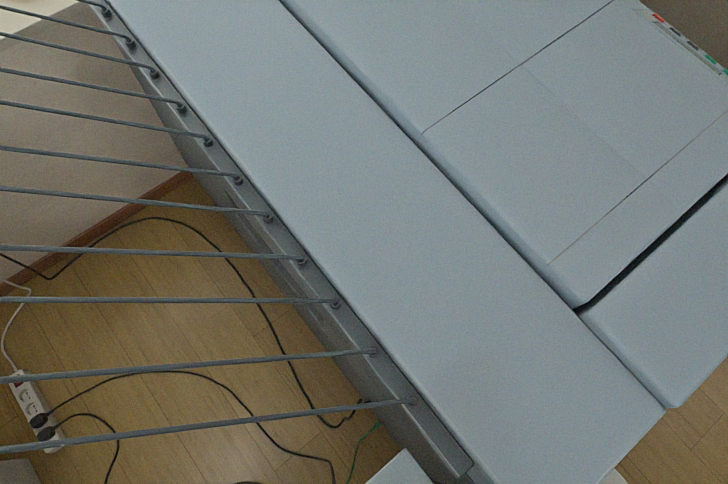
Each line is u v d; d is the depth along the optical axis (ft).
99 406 5.430
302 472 5.272
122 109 4.870
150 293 5.909
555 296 2.274
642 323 2.176
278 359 1.912
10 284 5.731
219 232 6.227
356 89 2.651
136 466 5.230
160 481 5.187
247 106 2.585
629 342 2.143
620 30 2.792
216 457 5.291
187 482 5.194
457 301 2.247
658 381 2.089
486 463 2.006
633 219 2.360
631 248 2.305
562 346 2.191
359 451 5.368
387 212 2.395
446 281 2.279
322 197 2.410
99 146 5.046
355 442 5.400
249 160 2.469
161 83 2.695
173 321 5.799
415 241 2.346
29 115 4.247
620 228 2.340
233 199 3.803
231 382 5.576
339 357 4.532
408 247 2.333
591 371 2.156
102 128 4.889
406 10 2.782
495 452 2.022
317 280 2.325
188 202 6.360
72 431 5.328
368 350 2.126
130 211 6.159
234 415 5.451
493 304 2.248
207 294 5.932
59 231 5.642
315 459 5.322
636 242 2.317
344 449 5.370
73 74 4.221
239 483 5.185
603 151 2.493
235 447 5.334
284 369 5.650
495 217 2.402
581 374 2.150
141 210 6.294
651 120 2.576
